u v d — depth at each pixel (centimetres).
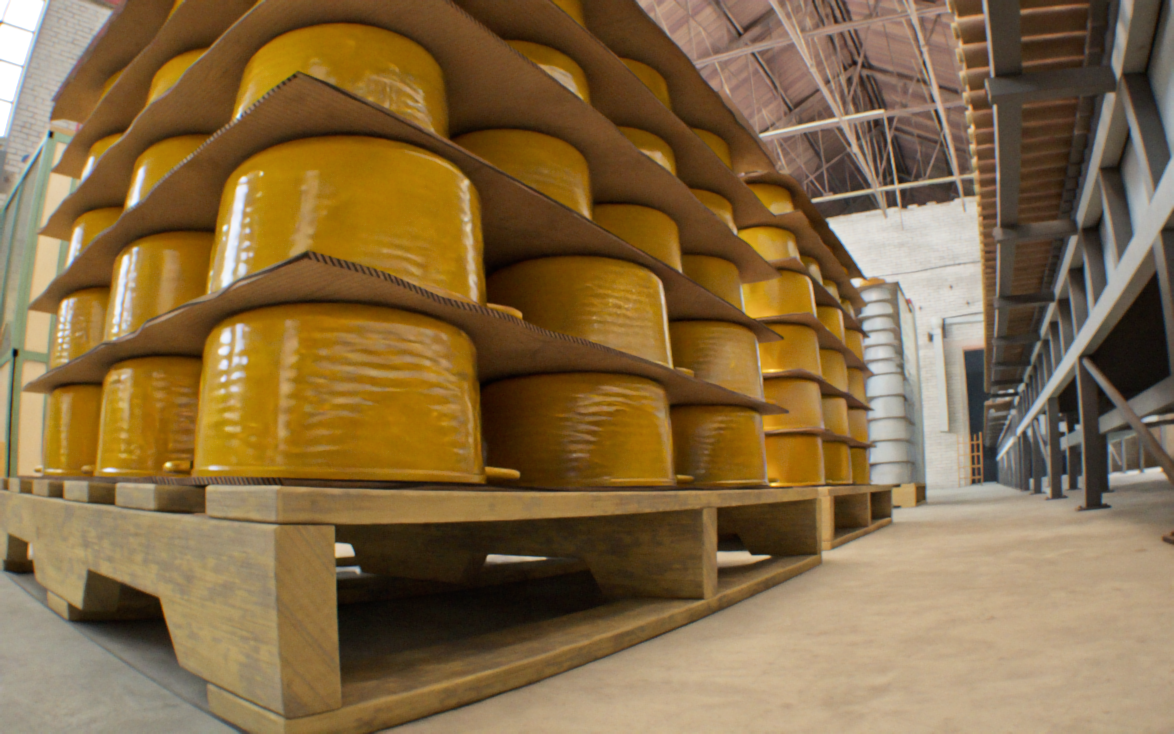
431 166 58.2
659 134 108.1
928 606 74.1
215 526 39.9
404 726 41.8
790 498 117.6
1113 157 123.6
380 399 53.1
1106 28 97.6
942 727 34.6
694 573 83.8
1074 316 204.4
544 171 80.3
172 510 47.6
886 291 450.1
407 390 54.7
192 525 41.7
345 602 93.3
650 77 107.5
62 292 89.4
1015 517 211.7
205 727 36.7
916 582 94.5
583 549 92.6
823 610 80.4
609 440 84.9
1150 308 137.4
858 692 44.8
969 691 40.1
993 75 111.8
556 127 81.4
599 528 91.5
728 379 119.3
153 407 68.2
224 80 64.6
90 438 84.5
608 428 85.1
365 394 52.6
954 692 40.6
